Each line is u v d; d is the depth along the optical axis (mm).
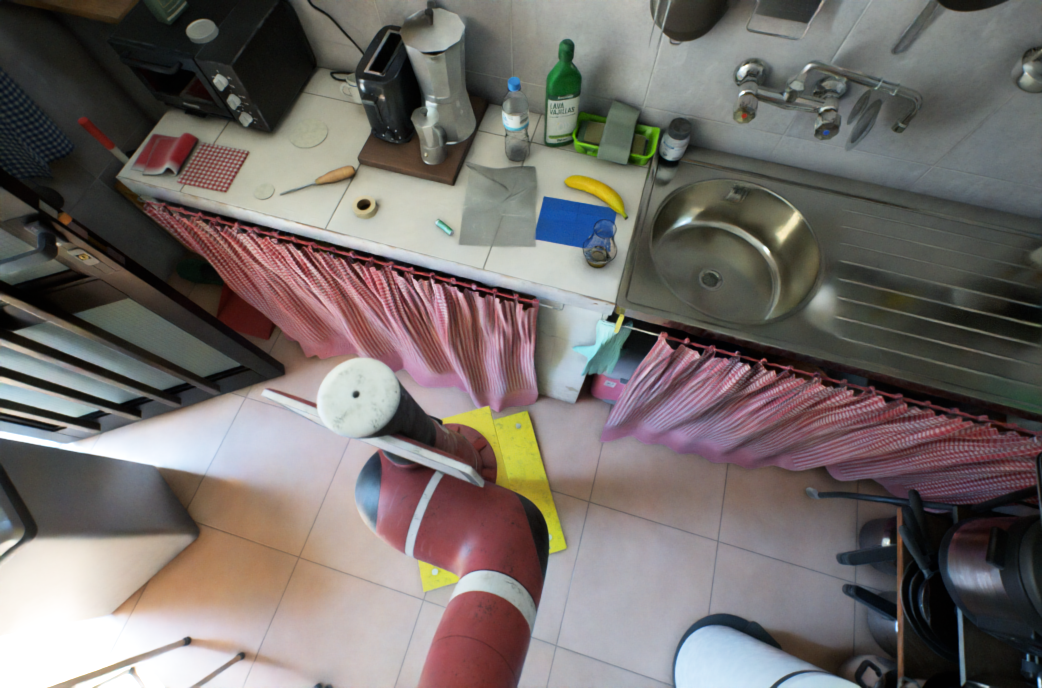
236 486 1696
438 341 1517
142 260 1881
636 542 1617
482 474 997
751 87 936
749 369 1011
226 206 1123
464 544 617
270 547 1619
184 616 1542
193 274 1957
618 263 1050
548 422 1775
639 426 1716
